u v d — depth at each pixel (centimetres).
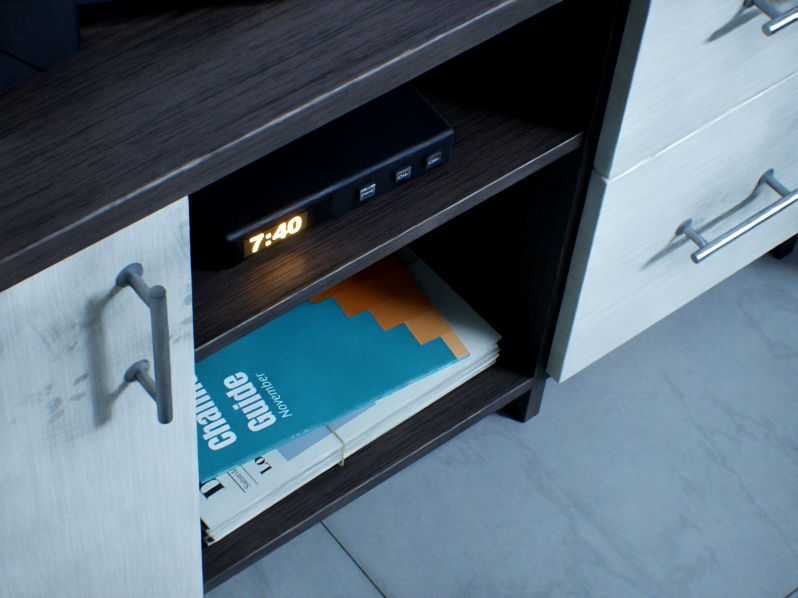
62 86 101.6
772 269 177.3
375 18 106.5
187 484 127.1
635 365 169.3
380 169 126.0
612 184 137.7
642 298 157.0
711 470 162.9
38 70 101.8
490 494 159.9
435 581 154.4
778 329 172.9
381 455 153.0
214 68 103.2
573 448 163.4
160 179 98.1
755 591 155.8
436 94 135.4
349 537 156.4
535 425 164.6
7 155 98.3
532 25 133.0
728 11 130.5
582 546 157.4
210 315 121.9
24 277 96.2
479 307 160.9
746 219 159.9
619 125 132.1
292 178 124.5
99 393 111.6
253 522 148.3
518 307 155.1
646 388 167.8
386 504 158.6
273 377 152.1
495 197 149.3
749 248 165.2
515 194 146.5
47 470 113.9
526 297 153.1
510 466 161.8
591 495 160.5
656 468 162.7
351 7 106.9
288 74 103.3
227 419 149.3
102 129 99.9
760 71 140.8
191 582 138.3
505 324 158.4
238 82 102.7
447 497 159.4
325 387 151.8
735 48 135.3
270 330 154.9
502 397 157.4
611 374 168.5
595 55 128.4
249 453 147.5
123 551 127.8
